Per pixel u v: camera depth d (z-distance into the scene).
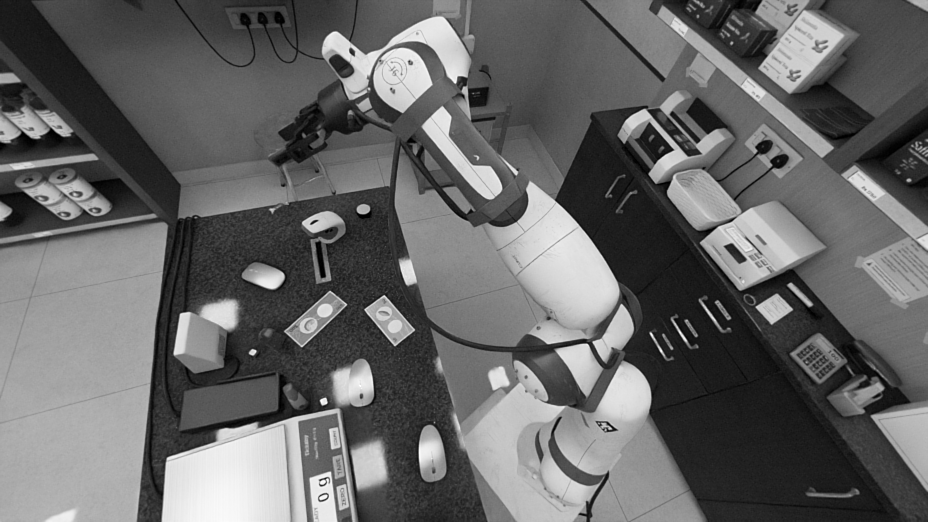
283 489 0.650
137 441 1.472
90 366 1.598
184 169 2.130
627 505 1.564
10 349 1.594
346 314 0.954
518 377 0.499
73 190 1.724
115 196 1.955
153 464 0.730
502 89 2.426
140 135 1.886
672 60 1.511
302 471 0.685
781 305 1.143
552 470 0.653
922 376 0.982
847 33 0.850
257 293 0.955
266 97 1.946
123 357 1.635
